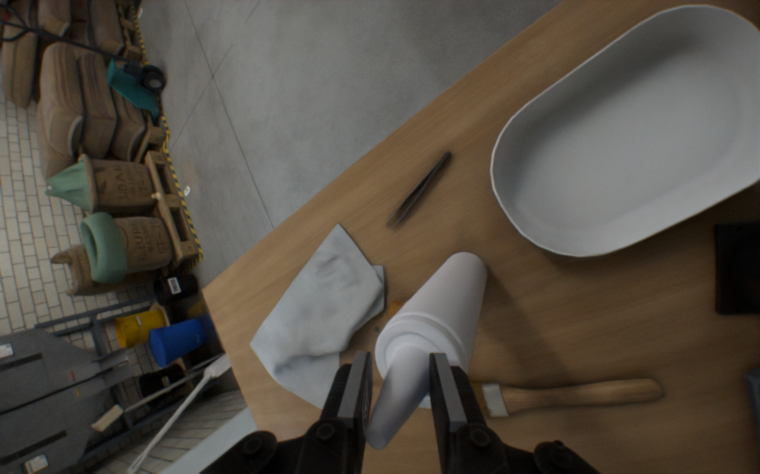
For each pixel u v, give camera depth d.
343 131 1.364
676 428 0.198
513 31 0.930
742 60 0.145
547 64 0.223
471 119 0.262
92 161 1.960
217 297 0.553
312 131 1.469
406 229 0.313
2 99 2.157
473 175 0.268
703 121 0.172
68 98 1.782
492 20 0.960
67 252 1.967
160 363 1.950
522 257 0.253
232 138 1.852
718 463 0.180
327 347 0.382
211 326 2.113
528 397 0.250
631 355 0.214
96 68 2.055
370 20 1.214
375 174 0.325
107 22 2.320
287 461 0.060
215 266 2.164
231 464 0.055
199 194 2.170
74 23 2.188
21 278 1.873
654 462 0.208
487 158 0.259
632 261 0.209
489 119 0.254
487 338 0.279
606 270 0.219
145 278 2.357
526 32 0.228
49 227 2.171
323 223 0.377
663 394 0.203
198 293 2.383
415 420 0.337
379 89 1.234
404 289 0.323
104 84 2.063
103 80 2.069
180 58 2.129
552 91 0.201
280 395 0.481
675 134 0.182
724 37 0.147
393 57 1.180
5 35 1.698
